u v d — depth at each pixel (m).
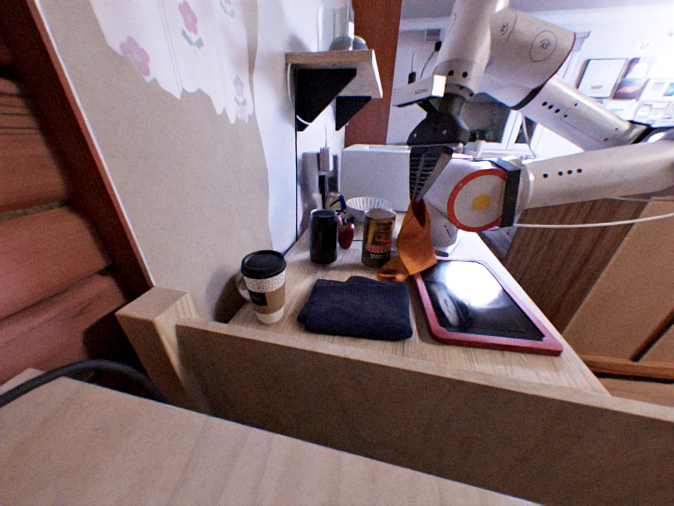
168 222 0.267
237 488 0.128
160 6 0.230
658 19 2.543
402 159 0.788
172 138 0.260
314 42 0.657
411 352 0.328
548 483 0.227
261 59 0.412
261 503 0.123
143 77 0.223
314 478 0.132
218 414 0.307
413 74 0.370
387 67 1.205
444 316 0.378
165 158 0.254
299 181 0.666
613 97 2.879
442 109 0.387
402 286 0.398
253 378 0.251
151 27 0.224
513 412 0.193
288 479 0.132
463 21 0.353
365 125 1.328
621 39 2.662
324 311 0.366
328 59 0.479
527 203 0.420
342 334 0.354
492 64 0.382
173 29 0.246
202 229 0.319
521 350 0.329
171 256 0.276
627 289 0.881
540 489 0.234
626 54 2.706
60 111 0.185
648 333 0.962
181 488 0.127
